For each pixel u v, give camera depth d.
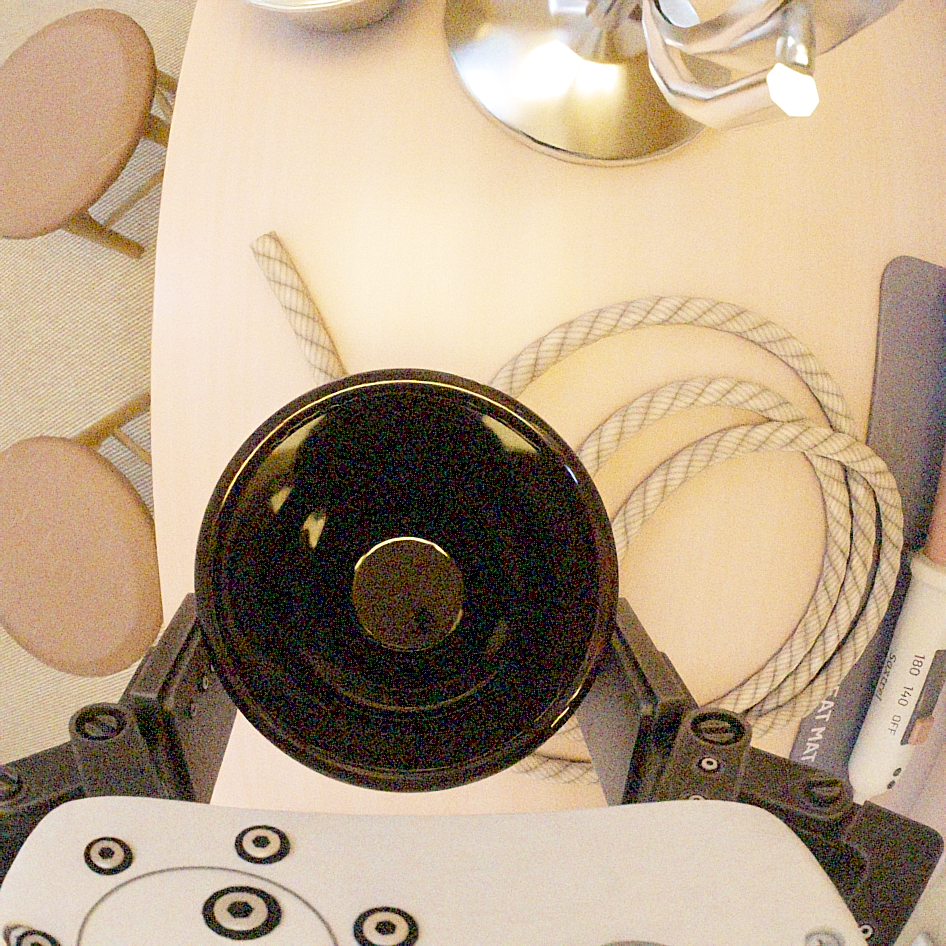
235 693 0.114
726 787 0.085
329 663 0.173
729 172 0.250
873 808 0.085
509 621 0.180
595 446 0.263
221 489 0.121
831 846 0.081
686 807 0.074
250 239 0.246
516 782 0.310
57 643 0.702
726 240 0.257
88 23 0.532
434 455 0.167
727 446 0.262
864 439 0.281
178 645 0.110
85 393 1.023
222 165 0.238
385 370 0.129
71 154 0.574
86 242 0.963
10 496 0.657
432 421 0.149
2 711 1.157
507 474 0.160
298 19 0.204
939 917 0.277
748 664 0.303
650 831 0.069
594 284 0.259
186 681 0.106
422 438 0.161
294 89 0.233
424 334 0.260
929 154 0.249
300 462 0.148
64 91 0.552
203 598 0.117
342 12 0.195
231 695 0.115
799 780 0.092
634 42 0.218
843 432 0.269
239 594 0.136
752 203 0.254
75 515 0.668
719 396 0.260
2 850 0.068
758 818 0.070
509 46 0.223
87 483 0.663
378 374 0.128
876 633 0.302
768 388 0.272
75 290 0.980
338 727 0.139
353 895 0.057
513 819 0.072
